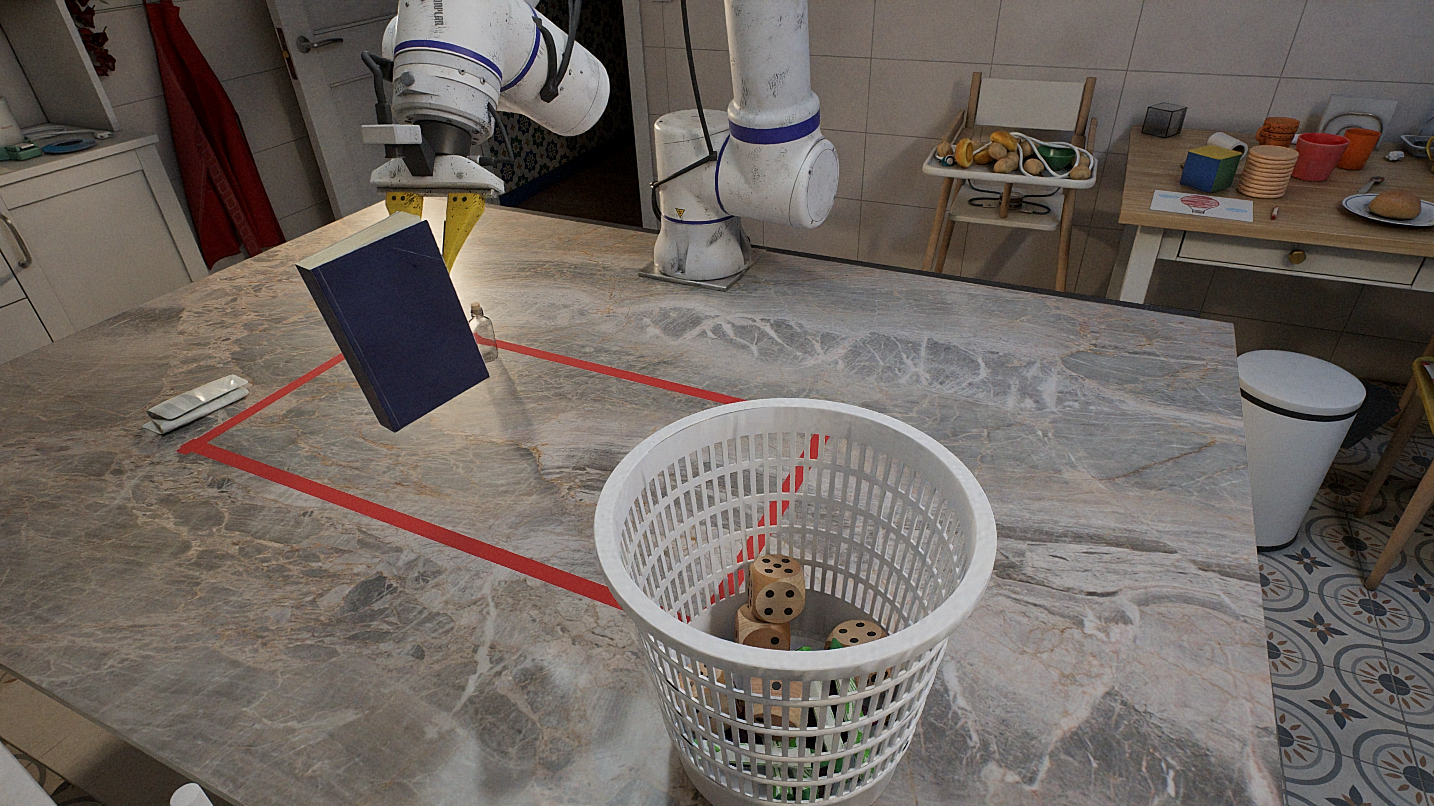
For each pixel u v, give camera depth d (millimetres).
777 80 1278
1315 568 1940
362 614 889
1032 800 690
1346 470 2240
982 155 2175
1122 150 2570
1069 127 2468
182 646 860
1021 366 1278
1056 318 1408
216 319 1508
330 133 2885
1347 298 2525
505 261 1695
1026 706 766
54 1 2034
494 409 1223
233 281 1651
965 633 840
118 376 1342
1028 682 788
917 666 551
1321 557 1970
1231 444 1094
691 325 1430
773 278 1583
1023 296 1483
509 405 1231
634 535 662
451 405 1236
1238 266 1911
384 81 3079
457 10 736
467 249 1756
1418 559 1955
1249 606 859
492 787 715
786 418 728
